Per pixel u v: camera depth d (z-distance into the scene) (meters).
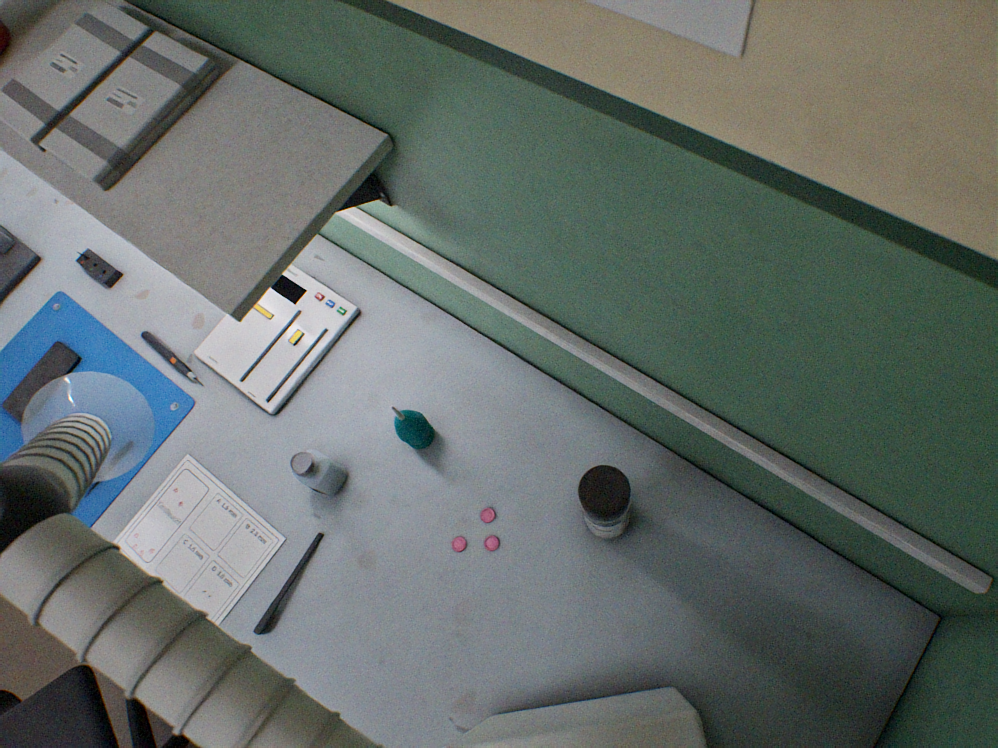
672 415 0.823
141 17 0.763
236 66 0.705
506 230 0.662
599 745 0.592
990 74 0.247
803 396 0.562
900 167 0.308
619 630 0.875
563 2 0.354
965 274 0.337
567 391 1.011
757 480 0.828
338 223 1.054
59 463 0.530
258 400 1.069
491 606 0.913
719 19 0.300
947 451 0.491
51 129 0.697
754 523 0.897
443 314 1.095
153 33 0.714
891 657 0.813
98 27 0.734
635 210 0.483
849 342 0.453
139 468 1.077
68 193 0.675
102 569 0.427
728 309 0.519
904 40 0.257
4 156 1.416
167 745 1.572
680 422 0.827
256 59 0.689
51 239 1.302
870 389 0.486
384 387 1.063
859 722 0.793
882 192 0.327
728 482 0.914
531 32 0.390
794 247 0.405
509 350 1.056
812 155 0.335
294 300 1.130
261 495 1.028
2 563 0.411
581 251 0.596
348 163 0.629
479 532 0.953
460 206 0.683
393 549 0.964
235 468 1.052
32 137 0.686
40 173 0.693
